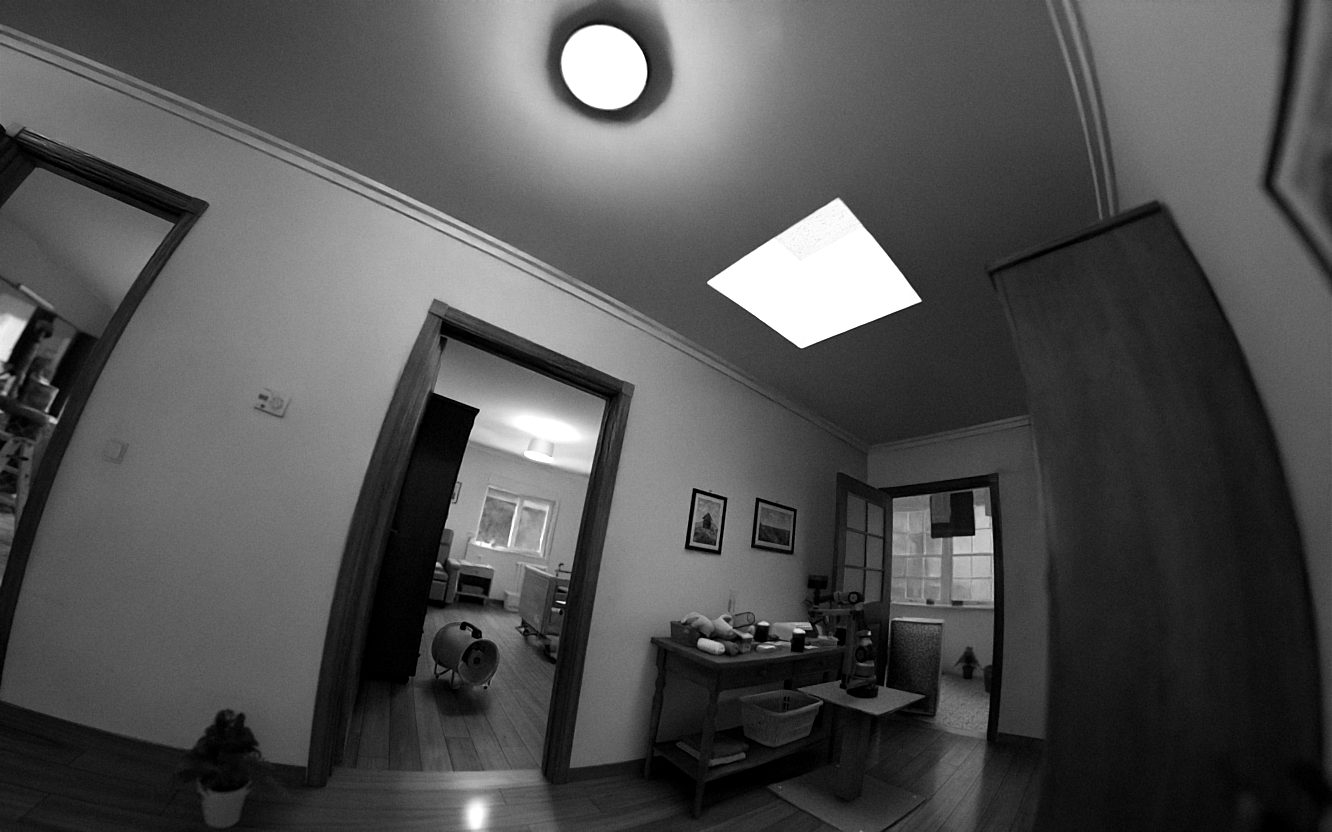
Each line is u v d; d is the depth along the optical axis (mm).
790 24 825
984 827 1121
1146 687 447
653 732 1732
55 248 1355
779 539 2736
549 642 3681
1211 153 350
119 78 637
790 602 2699
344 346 1338
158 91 762
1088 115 756
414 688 2030
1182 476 512
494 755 1561
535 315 1936
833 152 1191
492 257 1834
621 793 1473
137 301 788
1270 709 259
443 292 1649
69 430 596
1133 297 660
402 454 1553
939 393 2620
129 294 768
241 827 560
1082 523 662
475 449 6274
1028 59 712
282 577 1040
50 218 1062
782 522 2790
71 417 605
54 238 1248
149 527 760
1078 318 771
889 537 3340
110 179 690
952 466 3108
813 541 3001
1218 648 369
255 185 1117
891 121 1031
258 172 1125
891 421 3199
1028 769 1550
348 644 1175
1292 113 158
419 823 929
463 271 1726
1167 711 399
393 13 784
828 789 1606
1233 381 454
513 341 1818
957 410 2809
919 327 1997
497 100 1116
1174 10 258
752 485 2681
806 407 3195
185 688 714
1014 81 783
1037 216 1174
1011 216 1217
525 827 1089
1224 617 378
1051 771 515
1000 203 1183
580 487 7363
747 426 2768
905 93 933
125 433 744
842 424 3415
